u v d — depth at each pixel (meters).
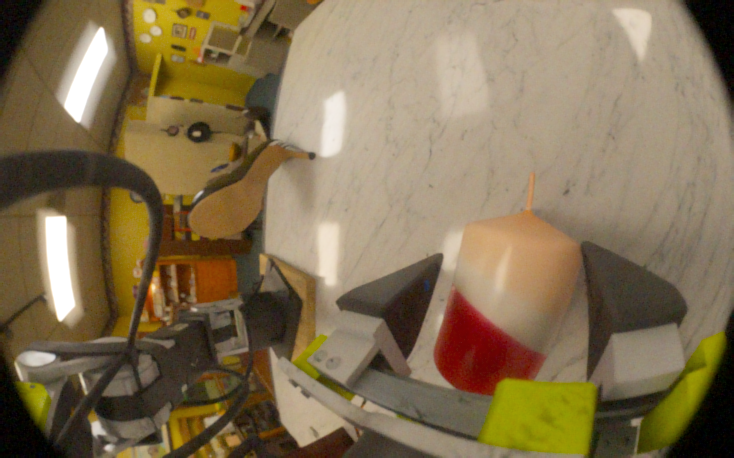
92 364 0.052
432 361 0.171
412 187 0.197
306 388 0.066
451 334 0.100
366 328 0.077
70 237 1.276
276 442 1.013
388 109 0.219
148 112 1.940
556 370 0.096
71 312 1.023
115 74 1.803
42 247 0.637
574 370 0.086
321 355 0.077
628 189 0.073
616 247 0.080
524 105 0.124
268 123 2.942
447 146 0.173
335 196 0.278
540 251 0.071
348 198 0.260
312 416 0.326
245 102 4.412
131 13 1.168
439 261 0.117
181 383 0.137
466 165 0.161
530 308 0.072
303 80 0.369
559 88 0.103
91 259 1.904
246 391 0.114
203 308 0.256
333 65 0.300
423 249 0.187
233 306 0.289
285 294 0.322
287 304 0.317
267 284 0.379
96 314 1.746
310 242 0.318
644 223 0.064
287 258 0.373
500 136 0.140
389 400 0.053
